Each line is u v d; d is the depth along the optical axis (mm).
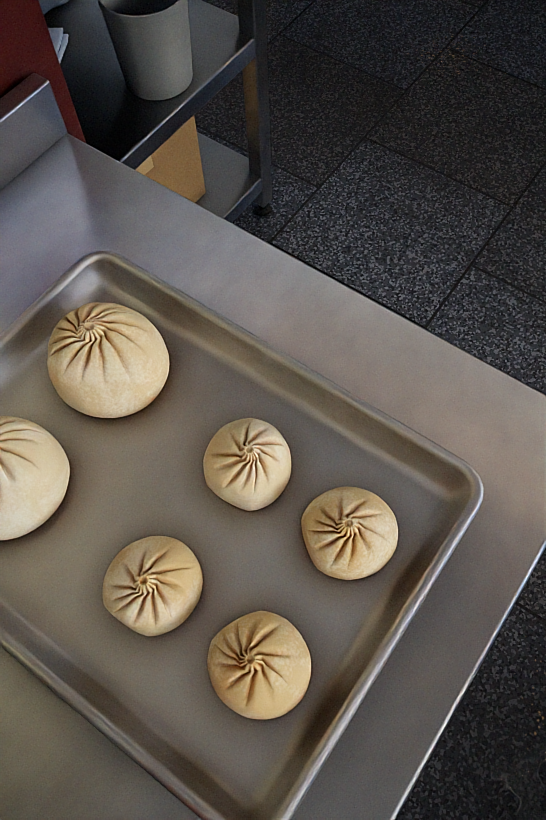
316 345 478
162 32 1006
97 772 363
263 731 367
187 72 1101
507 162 1632
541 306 1447
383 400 457
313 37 1851
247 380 463
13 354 465
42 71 553
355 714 372
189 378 465
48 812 355
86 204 540
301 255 1522
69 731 372
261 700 344
